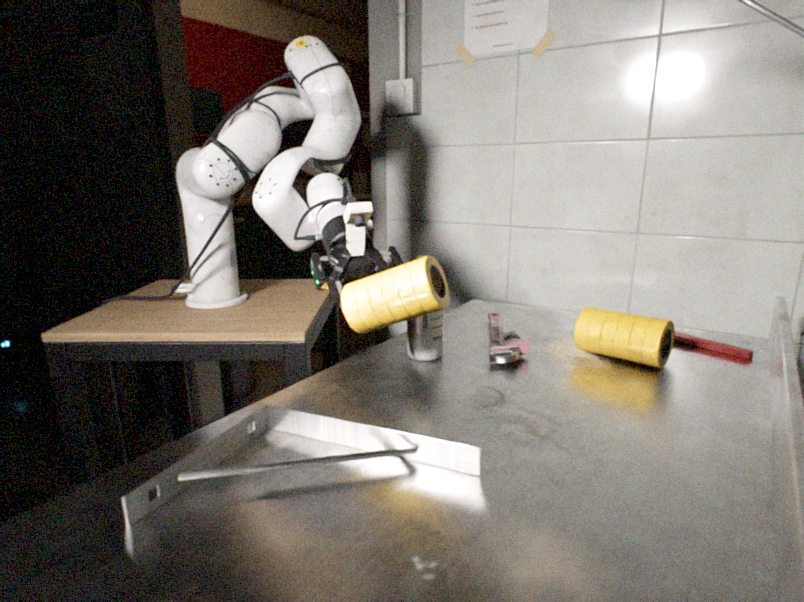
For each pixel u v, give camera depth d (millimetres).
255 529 463
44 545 448
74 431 957
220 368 2654
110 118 2251
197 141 4639
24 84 2606
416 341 853
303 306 1068
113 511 492
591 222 1231
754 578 400
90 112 2328
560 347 913
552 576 405
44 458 2191
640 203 1165
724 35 1015
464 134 1360
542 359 859
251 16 4923
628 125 1142
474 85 1316
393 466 558
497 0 1237
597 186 1206
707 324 1142
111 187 2370
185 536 456
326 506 493
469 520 470
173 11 2017
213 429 645
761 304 1079
